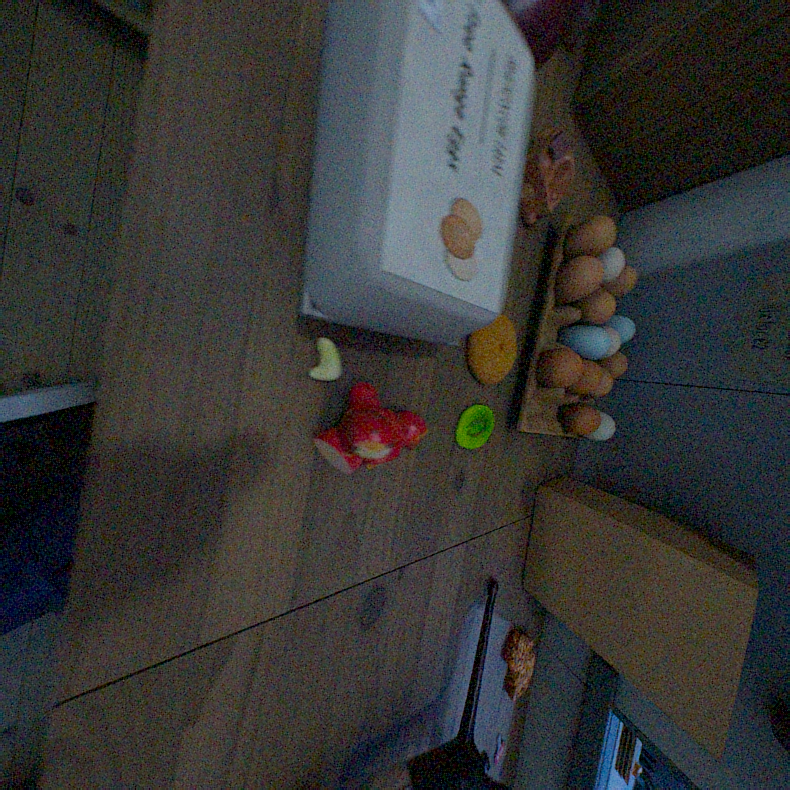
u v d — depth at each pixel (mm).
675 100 251
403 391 187
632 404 365
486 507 273
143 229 100
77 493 548
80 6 583
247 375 127
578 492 328
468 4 92
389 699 219
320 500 159
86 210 624
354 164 82
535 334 277
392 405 183
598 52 263
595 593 275
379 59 77
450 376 215
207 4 103
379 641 204
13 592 526
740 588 198
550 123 256
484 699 325
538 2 134
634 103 259
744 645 195
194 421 117
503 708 364
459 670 281
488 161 107
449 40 89
